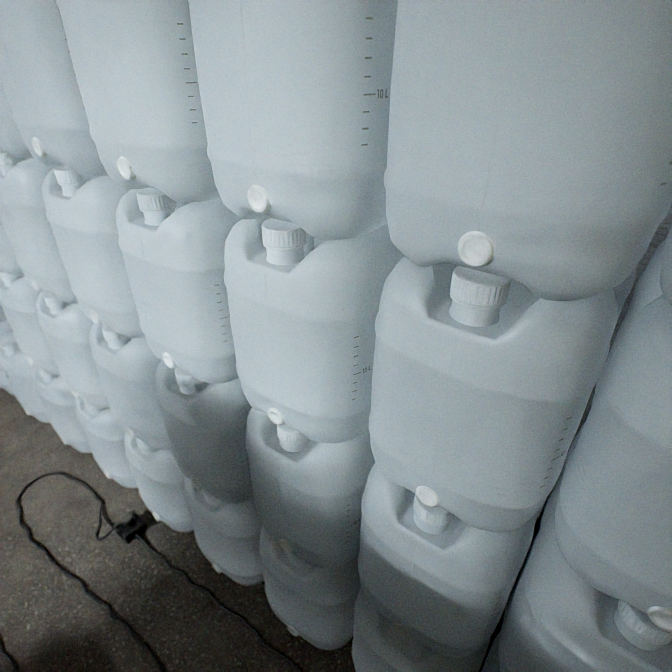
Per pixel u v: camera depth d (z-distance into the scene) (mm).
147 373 1111
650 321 476
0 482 1665
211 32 513
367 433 852
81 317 1237
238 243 667
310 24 450
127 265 866
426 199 449
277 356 706
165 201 770
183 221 742
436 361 533
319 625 1095
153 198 758
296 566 1053
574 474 564
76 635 1236
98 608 1295
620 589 534
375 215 582
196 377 918
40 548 1441
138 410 1177
